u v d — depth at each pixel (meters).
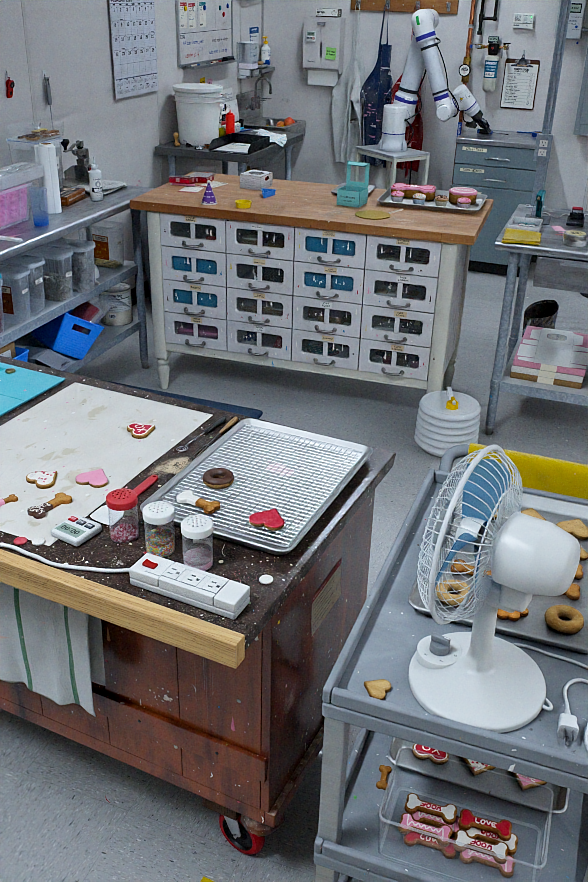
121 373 4.474
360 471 1.909
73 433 2.027
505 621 1.504
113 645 1.835
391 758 1.639
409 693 1.348
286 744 1.843
